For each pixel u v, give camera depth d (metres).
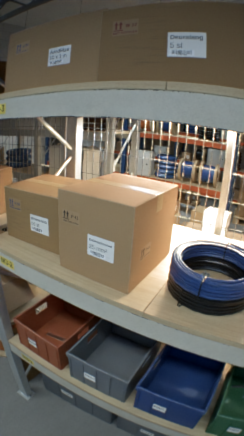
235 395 1.065
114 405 1.061
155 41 0.593
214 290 0.739
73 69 0.810
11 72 0.940
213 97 0.526
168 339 0.778
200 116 0.555
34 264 1.007
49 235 1.083
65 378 1.195
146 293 0.886
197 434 0.873
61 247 0.981
